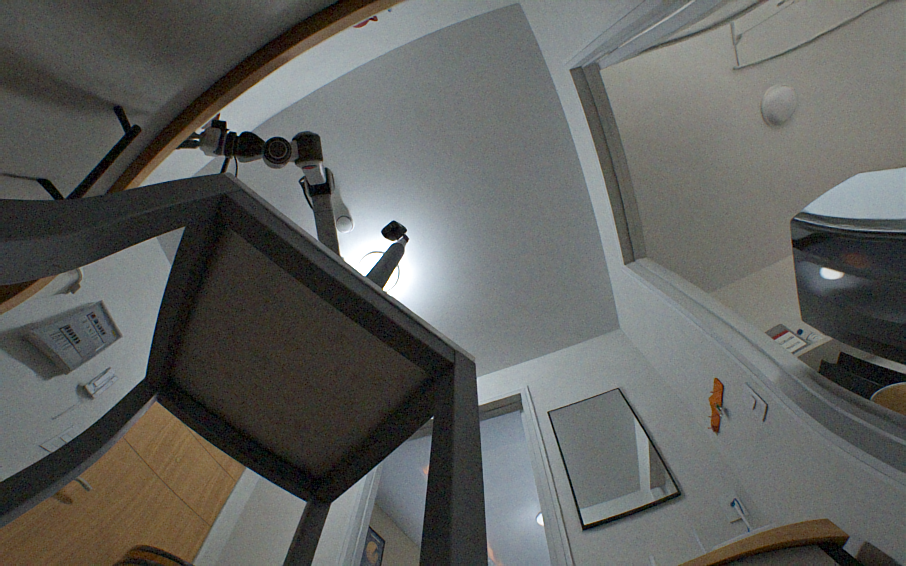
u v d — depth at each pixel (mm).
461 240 1921
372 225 1901
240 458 533
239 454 528
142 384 462
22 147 214
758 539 565
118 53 178
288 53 304
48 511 963
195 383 512
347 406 510
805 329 1286
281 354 475
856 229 417
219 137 431
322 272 379
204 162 1702
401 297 2082
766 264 1874
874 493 471
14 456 942
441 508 246
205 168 1764
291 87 1407
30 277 147
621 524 1054
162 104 268
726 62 1372
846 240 429
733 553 569
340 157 1746
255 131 1681
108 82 194
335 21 284
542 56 1493
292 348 469
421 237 1922
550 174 1749
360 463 513
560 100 1580
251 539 1615
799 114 1438
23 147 214
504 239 1910
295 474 573
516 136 1675
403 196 1828
